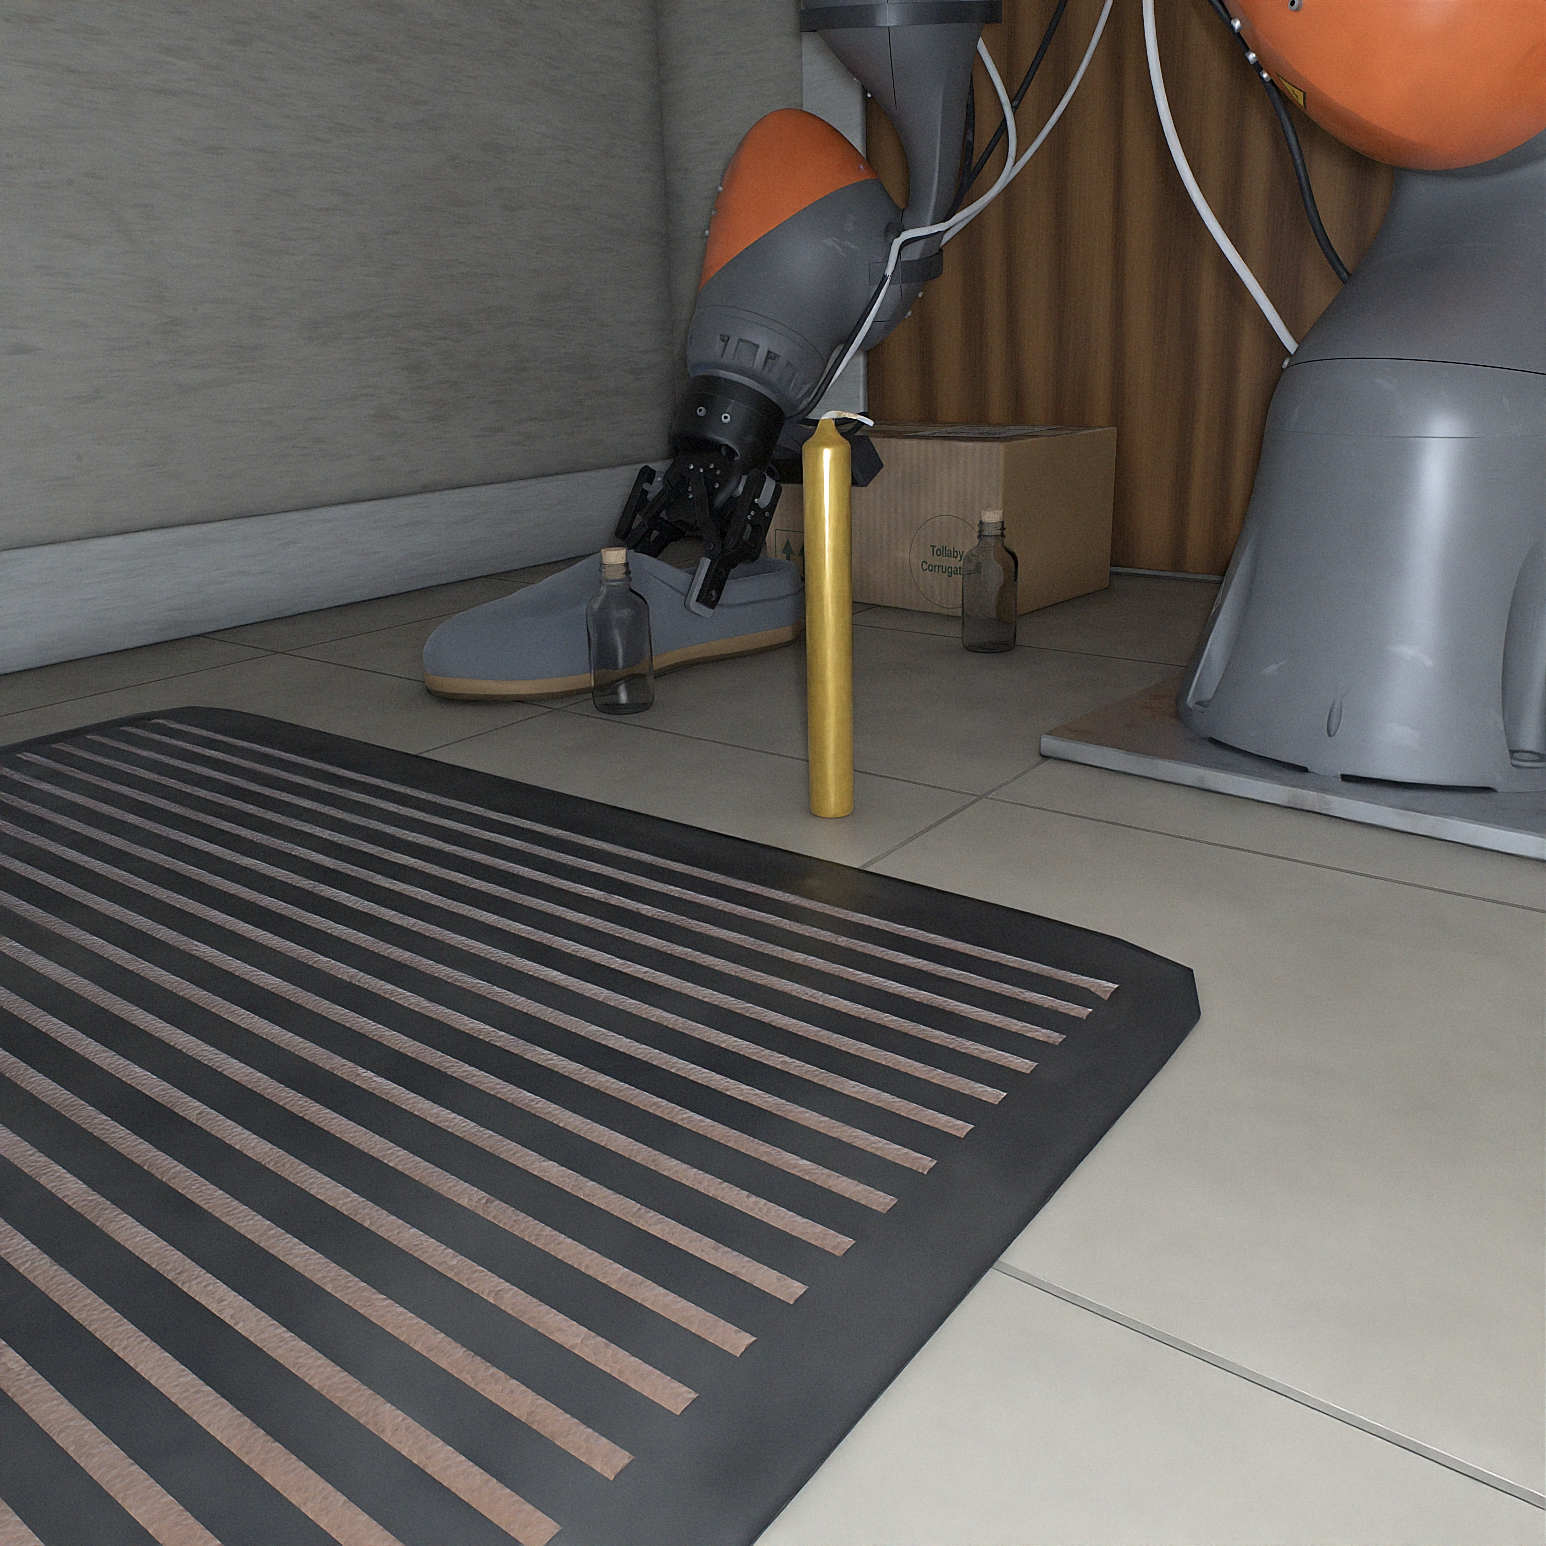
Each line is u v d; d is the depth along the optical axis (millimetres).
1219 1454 271
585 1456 270
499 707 840
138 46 973
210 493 1077
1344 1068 409
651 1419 280
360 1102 400
